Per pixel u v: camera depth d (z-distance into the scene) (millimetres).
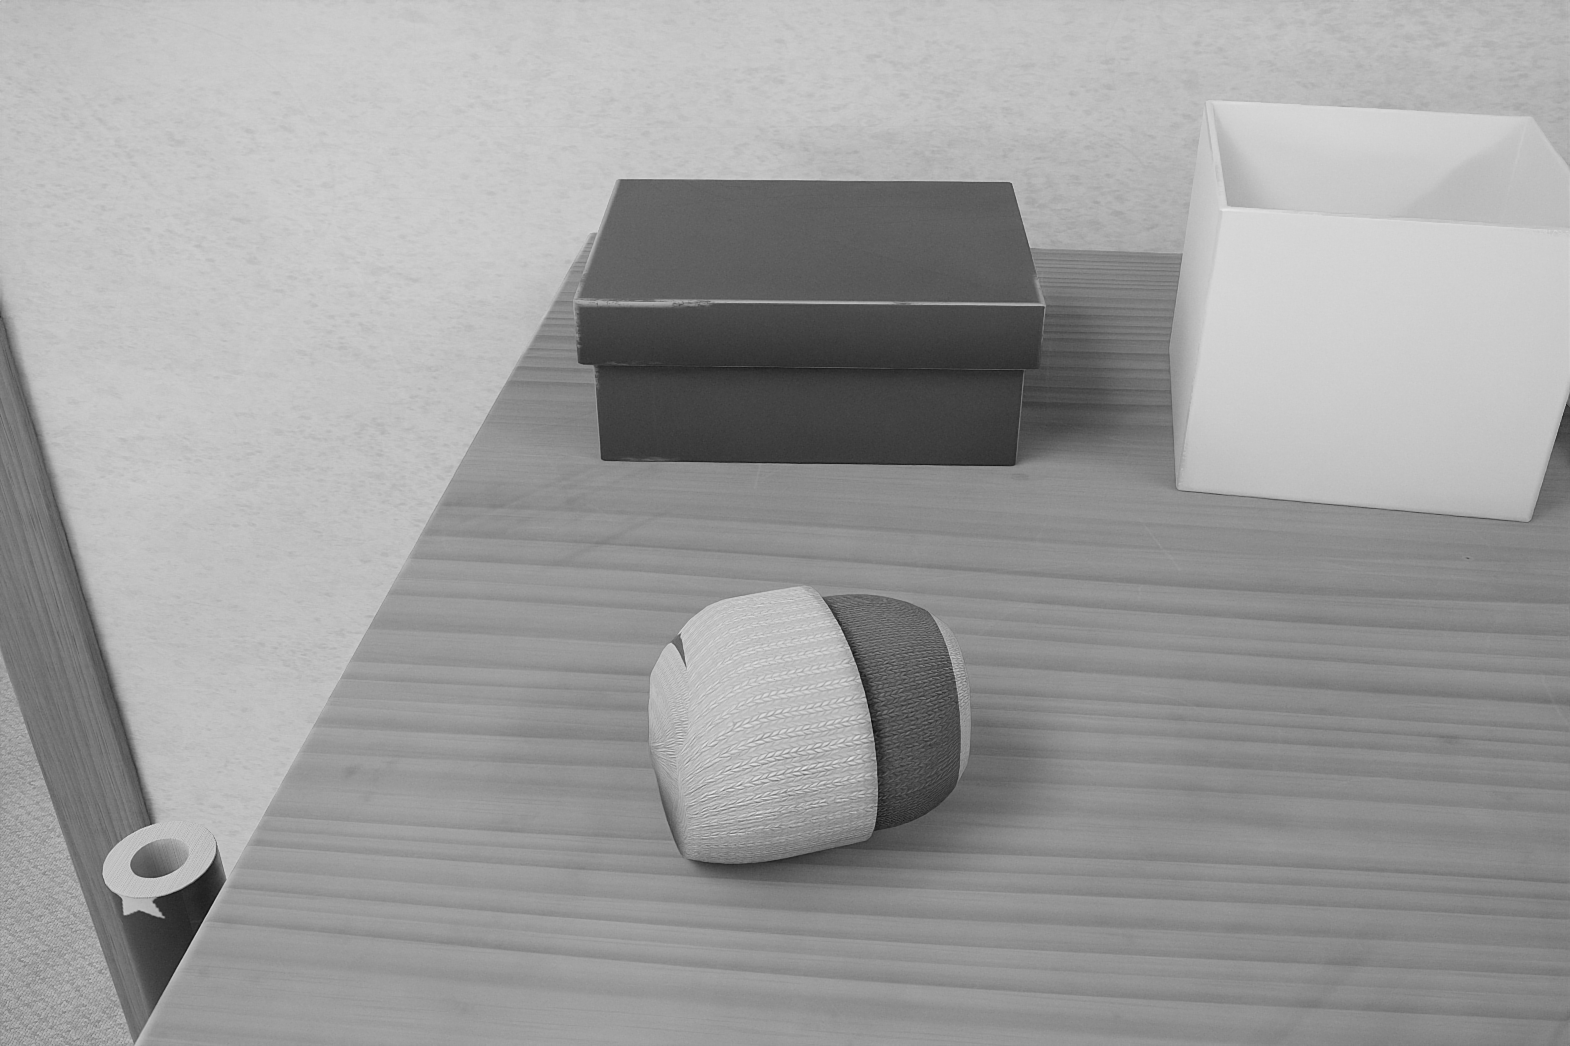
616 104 780
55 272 862
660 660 407
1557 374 523
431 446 899
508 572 529
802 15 747
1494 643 493
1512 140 603
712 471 587
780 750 375
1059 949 385
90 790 1059
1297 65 736
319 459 911
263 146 810
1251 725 459
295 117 800
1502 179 611
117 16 781
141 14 779
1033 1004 370
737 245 597
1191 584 522
